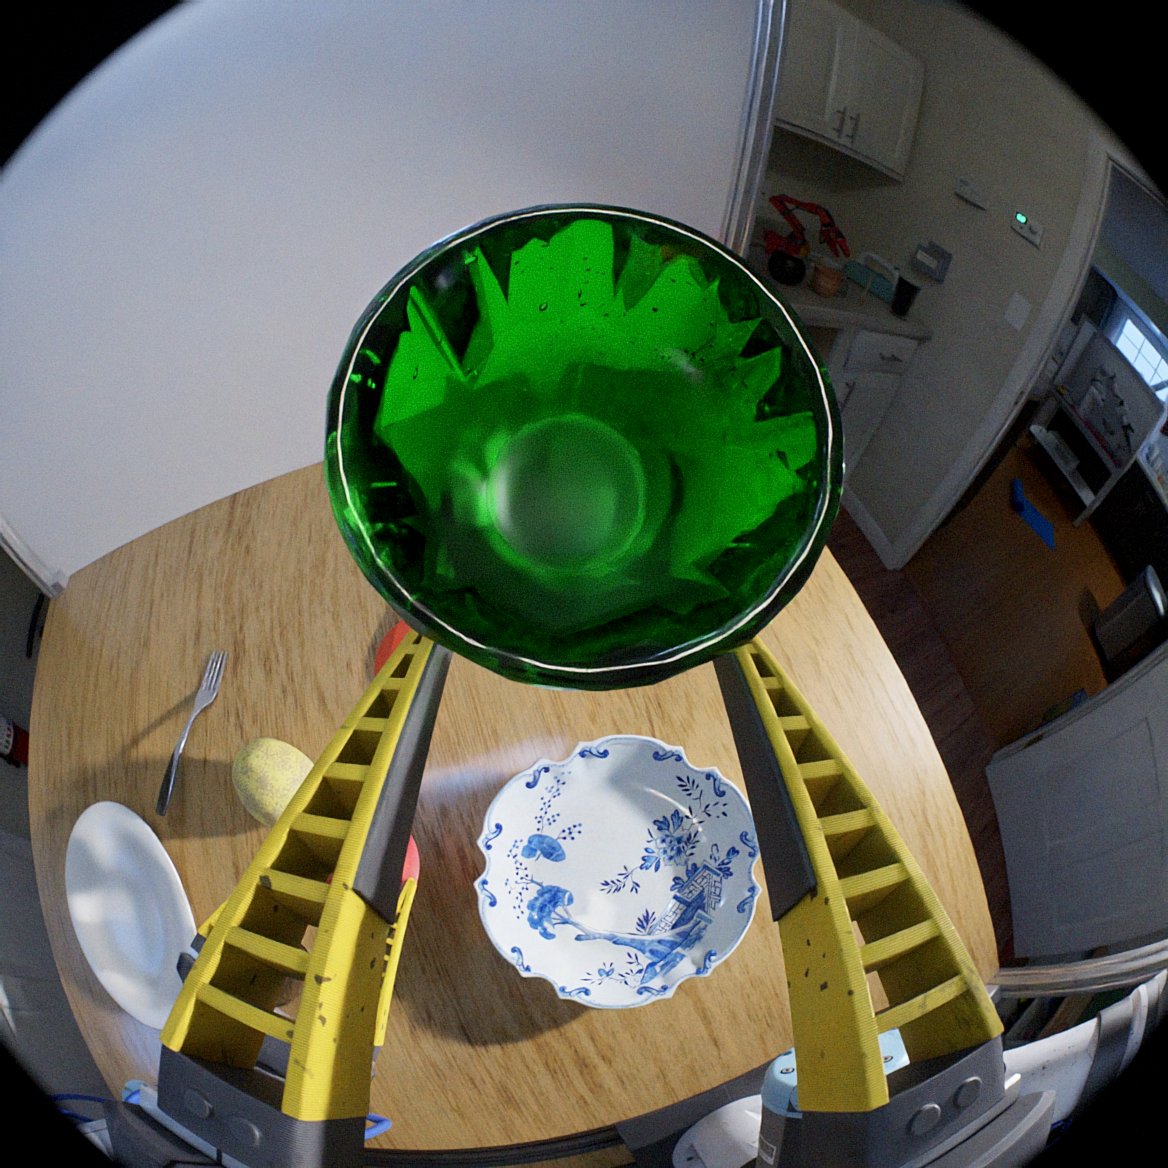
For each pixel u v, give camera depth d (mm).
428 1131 193
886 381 1238
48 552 397
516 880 329
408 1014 267
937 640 1496
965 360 981
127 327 269
